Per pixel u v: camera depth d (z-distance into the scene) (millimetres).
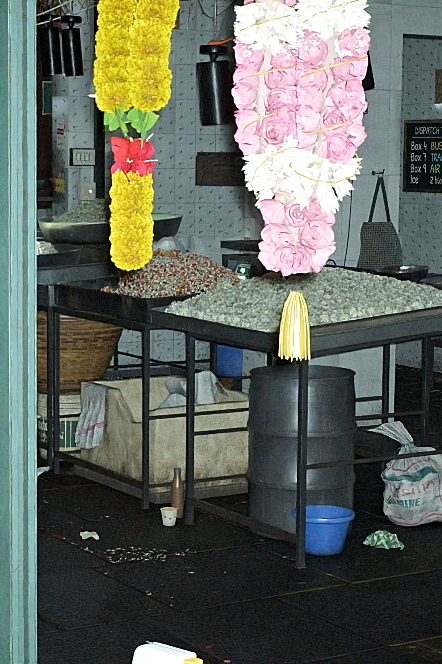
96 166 10183
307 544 5893
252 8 1665
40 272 7922
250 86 1674
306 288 6069
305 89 1571
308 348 1669
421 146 10907
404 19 8569
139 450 6837
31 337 2118
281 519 6099
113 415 7027
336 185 1627
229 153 10724
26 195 2121
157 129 10434
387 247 8532
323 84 1562
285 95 1670
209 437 6853
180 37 10455
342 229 8492
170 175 10519
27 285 2109
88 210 8922
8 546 2136
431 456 6430
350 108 1578
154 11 1870
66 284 7290
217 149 10689
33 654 2167
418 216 10988
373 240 8489
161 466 6742
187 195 10602
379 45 8499
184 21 10459
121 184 1936
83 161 10128
